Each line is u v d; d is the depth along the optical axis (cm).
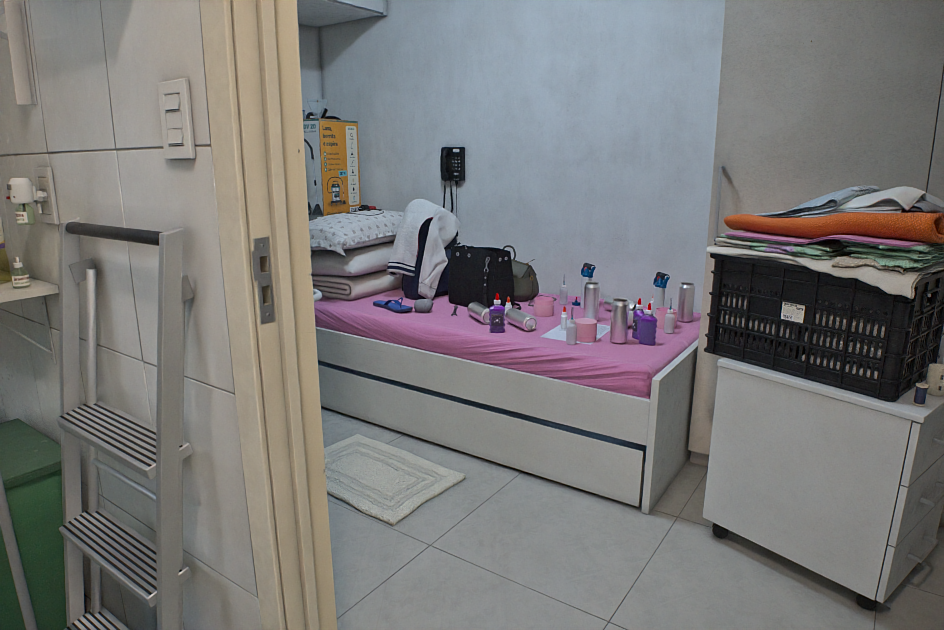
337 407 294.1
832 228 159.6
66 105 117.4
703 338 227.9
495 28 314.0
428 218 298.6
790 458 170.1
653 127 278.7
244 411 99.4
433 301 304.4
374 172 380.7
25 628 142.0
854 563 159.4
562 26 293.5
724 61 204.9
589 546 193.1
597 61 287.2
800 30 190.2
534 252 327.3
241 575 113.7
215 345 102.8
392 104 362.1
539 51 302.8
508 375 232.8
